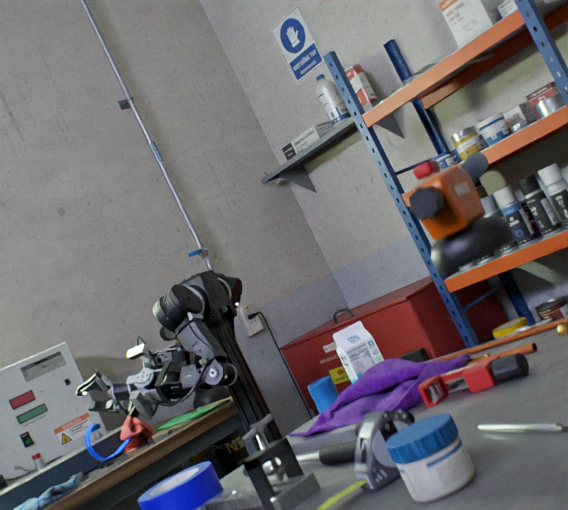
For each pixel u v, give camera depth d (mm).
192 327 2079
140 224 3236
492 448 764
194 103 3624
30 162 3035
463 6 2564
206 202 3476
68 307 2931
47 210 3010
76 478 2205
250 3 3639
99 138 3256
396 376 1193
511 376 986
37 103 3138
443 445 694
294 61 3554
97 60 3381
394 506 735
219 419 2391
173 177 3415
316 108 3553
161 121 3477
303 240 3745
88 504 2129
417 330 2829
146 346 2450
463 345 2915
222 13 3781
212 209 3483
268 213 3670
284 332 3494
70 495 2054
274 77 3672
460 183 657
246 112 3801
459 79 2988
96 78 3347
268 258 3581
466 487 693
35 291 2875
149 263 3200
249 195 3638
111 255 3109
